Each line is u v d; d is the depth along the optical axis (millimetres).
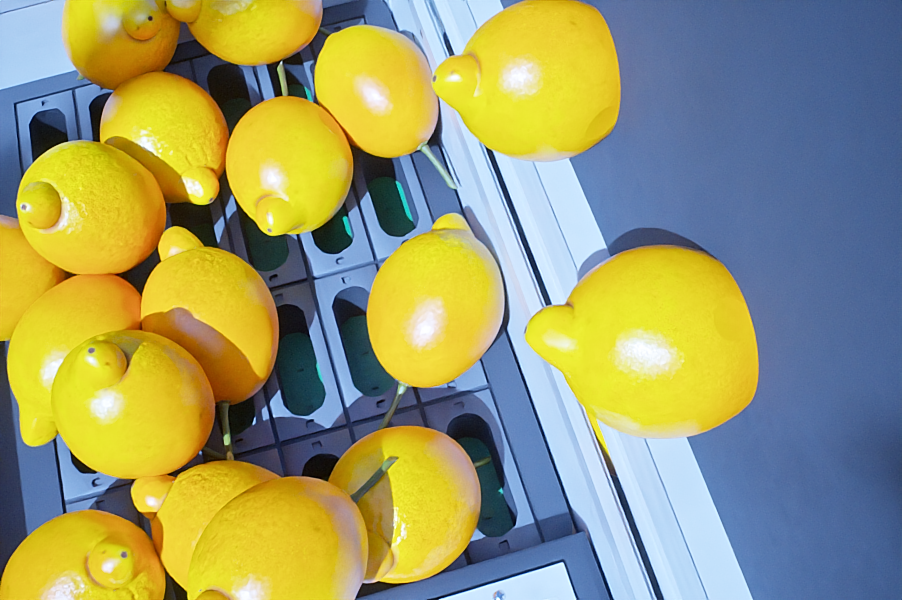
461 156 447
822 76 225
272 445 424
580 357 284
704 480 340
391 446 369
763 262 270
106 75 452
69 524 352
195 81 512
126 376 345
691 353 274
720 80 270
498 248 420
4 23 478
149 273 493
